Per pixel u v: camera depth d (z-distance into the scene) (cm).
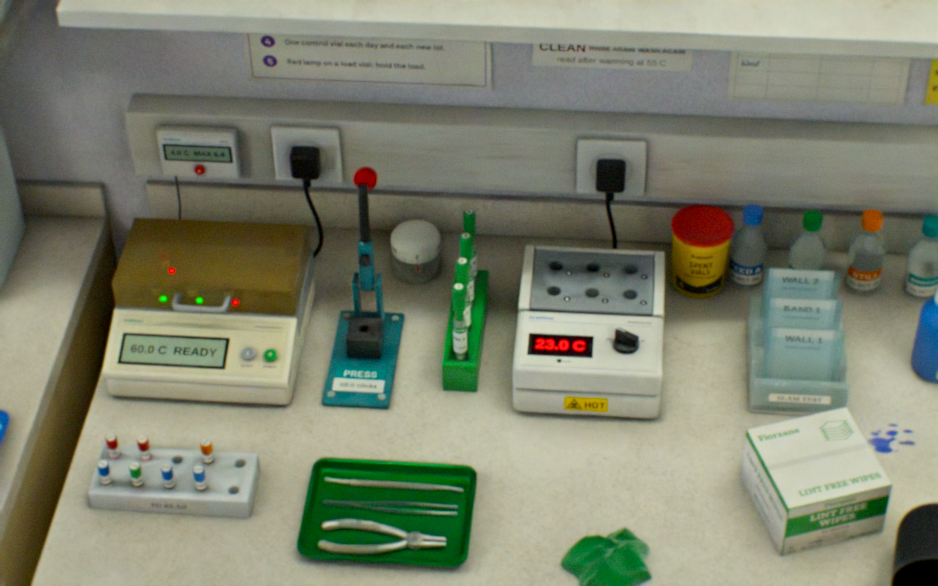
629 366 211.3
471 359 218.0
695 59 221.2
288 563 201.8
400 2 192.4
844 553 201.2
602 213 236.7
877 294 231.3
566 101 227.2
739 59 220.2
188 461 209.3
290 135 227.9
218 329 219.2
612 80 224.4
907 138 222.2
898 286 232.3
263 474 211.4
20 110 236.1
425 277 233.8
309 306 228.2
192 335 219.0
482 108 228.2
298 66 226.9
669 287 233.0
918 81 220.3
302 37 223.9
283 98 230.9
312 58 225.9
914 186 225.4
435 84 226.8
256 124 228.3
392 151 229.2
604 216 237.0
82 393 238.6
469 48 222.7
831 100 222.9
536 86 226.1
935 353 216.5
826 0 191.2
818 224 224.8
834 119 225.2
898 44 186.1
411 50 223.7
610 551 198.1
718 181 227.7
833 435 203.2
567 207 236.5
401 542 202.0
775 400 214.8
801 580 198.6
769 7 190.4
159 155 233.1
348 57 225.3
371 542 203.3
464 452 213.2
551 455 212.6
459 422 216.7
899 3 190.5
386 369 222.2
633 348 212.5
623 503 207.1
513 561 201.4
